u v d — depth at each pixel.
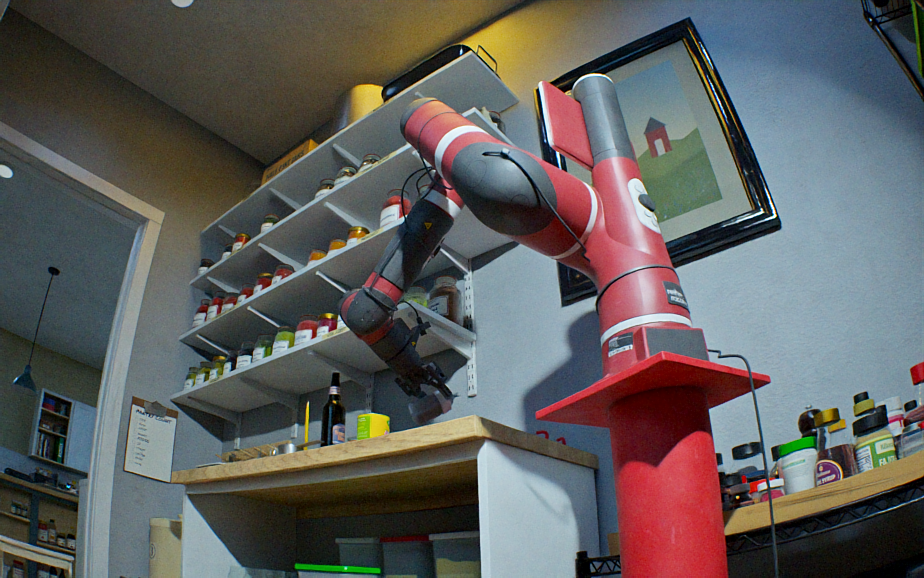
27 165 1.940
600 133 0.964
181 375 2.318
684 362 0.641
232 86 2.605
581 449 1.385
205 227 2.672
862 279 1.089
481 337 1.719
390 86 2.036
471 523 1.485
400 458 1.115
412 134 1.075
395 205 1.788
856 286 1.094
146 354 2.202
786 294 1.203
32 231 3.499
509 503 1.007
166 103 2.643
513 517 1.002
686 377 0.680
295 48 2.443
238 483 1.417
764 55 1.455
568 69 1.937
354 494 1.575
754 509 0.751
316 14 2.285
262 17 2.264
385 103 2.003
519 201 0.821
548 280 1.650
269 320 2.150
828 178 1.221
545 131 1.836
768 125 1.379
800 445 0.776
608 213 0.892
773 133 1.362
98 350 5.476
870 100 1.193
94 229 3.554
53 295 4.374
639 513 0.654
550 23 2.102
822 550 0.926
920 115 1.081
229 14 2.222
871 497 0.626
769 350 1.184
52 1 1.919
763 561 0.999
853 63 1.254
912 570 0.591
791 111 1.345
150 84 2.511
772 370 1.163
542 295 1.643
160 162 2.533
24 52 1.930
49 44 2.061
